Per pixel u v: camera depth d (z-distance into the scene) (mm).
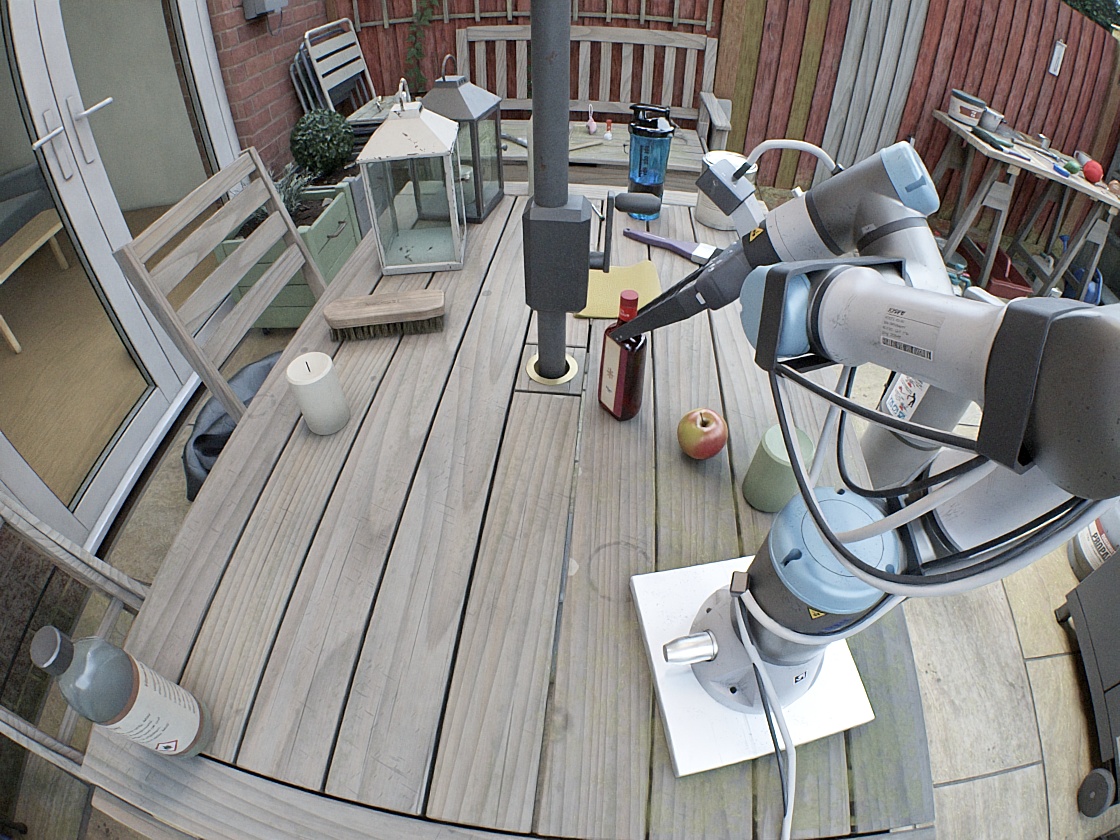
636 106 929
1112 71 1578
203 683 458
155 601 513
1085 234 1866
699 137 2387
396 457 660
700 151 2176
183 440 1650
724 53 2163
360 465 651
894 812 374
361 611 523
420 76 2371
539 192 565
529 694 472
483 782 416
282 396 733
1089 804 744
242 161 1030
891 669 470
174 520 1433
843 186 376
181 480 1536
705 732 428
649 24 2139
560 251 601
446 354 791
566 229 579
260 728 434
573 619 523
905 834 357
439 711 460
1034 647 1130
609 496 623
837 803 388
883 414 258
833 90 2219
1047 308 168
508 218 1107
